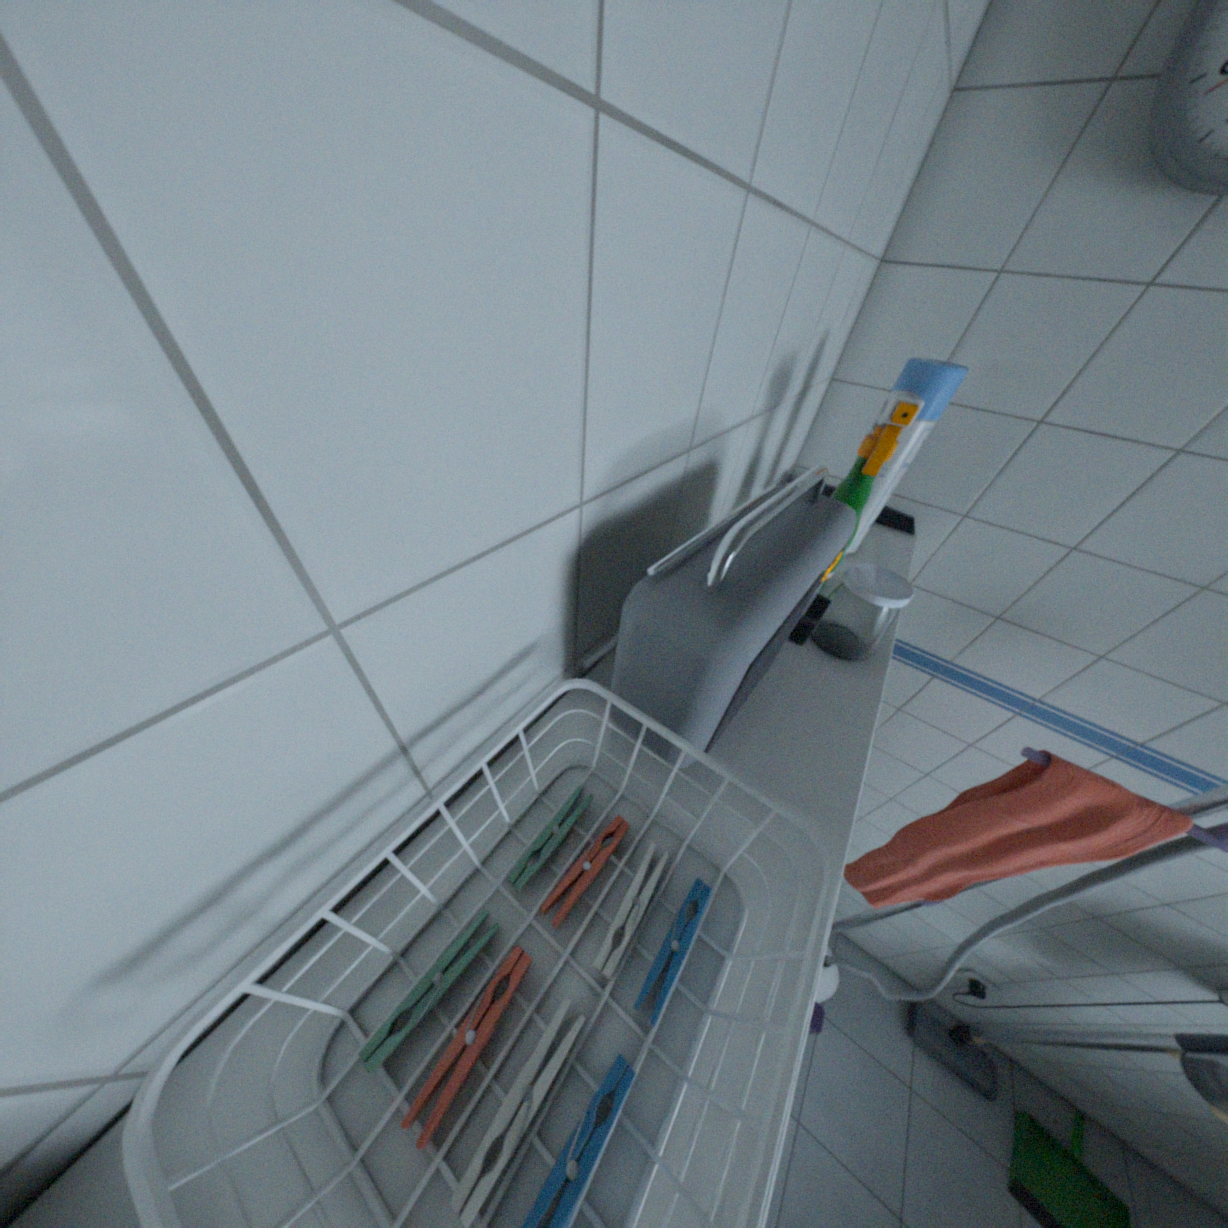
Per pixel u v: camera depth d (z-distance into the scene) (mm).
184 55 70
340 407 114
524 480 188
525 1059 188
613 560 309
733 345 304
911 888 859
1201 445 487
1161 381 480
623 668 258
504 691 266
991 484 619
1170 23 375
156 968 150
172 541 98
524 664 271
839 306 499
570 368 179
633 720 281
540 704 232
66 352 74
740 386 355
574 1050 188
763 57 187
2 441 73
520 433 173
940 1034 1343
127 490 88
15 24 58
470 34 99
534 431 179
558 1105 179
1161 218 427
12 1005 117
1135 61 393
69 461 80
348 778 186
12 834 100
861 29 244
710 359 284
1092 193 443
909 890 866
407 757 214
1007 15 419
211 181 78
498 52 106
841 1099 1247
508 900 233
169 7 67
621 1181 165
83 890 118
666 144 164
